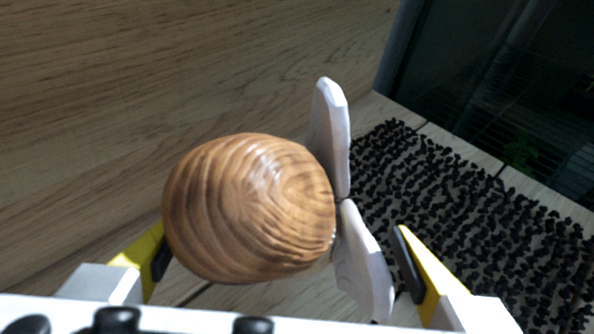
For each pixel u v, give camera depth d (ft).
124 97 0.856
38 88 0.707
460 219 1.253
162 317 0.168
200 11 0.866
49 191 0.862
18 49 0.644
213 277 0.247
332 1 1.211
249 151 0.246
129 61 0.811
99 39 0.735
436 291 0.249
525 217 1.293
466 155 1.598
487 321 0.216
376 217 1.229
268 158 0.247
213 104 1.092
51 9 0.644
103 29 0.729
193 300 0.986
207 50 0.952
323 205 0.310
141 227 1.140
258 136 0.274
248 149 0.247
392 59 2.074
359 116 1.737
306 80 1.386
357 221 0.414
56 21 0.661
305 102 1.480
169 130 1.025
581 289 1.150
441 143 1.645
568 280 1.165
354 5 1.319
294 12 1.108
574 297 1.148
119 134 0.909
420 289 0.264
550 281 1.154
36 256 0.951
